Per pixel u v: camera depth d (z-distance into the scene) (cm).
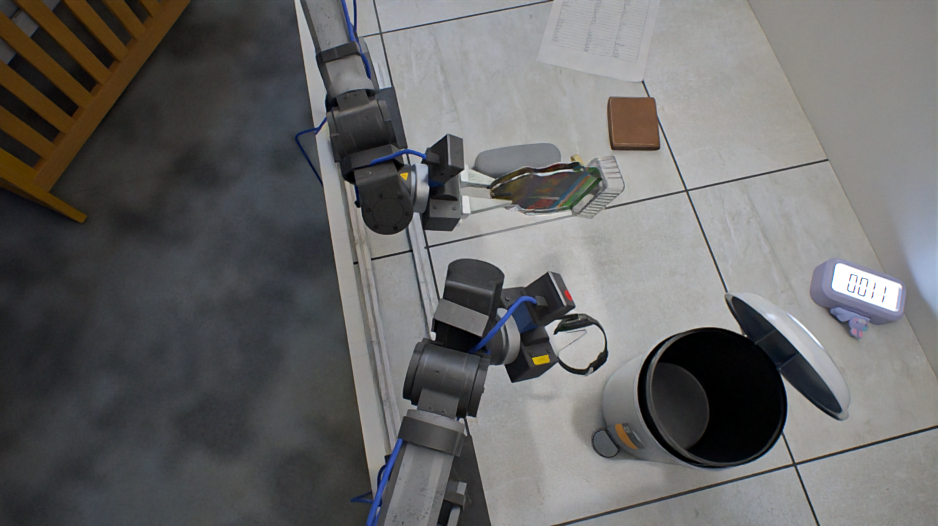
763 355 63.4
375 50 110.2
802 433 85.2
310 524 146.6
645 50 109.0
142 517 147.6
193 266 171.0
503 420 86.5
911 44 79.4
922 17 76.8
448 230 71.0
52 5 144.0
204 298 167.6
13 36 135.0
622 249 95.6
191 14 203.7
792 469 83.5
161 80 194.2
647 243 95.9
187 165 182.8
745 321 65.7
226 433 154.5
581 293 93.1
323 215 176.1
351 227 97.7
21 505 148.9
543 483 83.4
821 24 95.2
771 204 98.0
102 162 183.6
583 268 94.6
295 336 163.3
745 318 65.5
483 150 102.4
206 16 203.3
